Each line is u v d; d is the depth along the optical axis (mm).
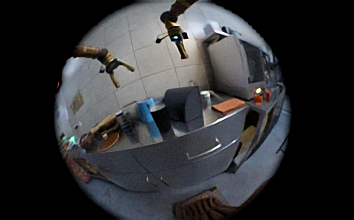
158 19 373
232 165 681
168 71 643
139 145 288
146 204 464
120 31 357
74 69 328
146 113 441
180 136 285
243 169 534
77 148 384
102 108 649
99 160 309
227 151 420
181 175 435
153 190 555
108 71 258
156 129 368
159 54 568
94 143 379
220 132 329
